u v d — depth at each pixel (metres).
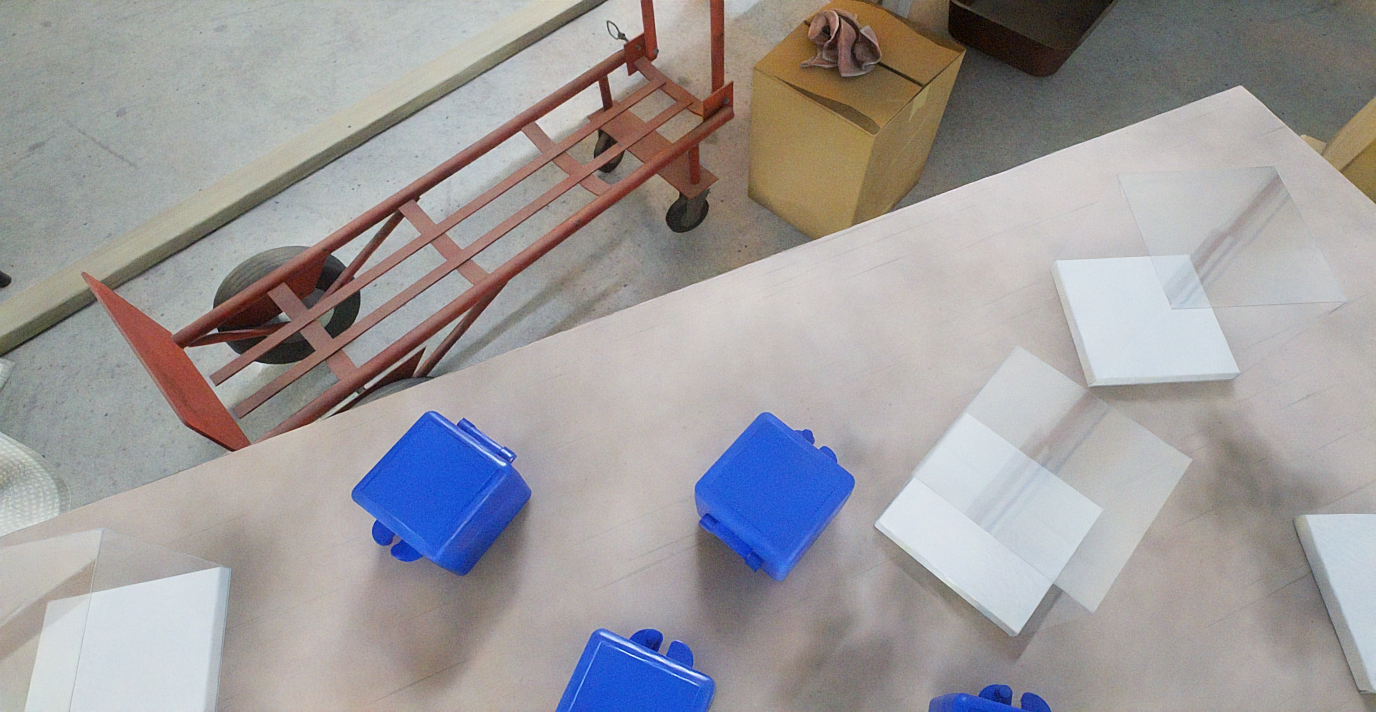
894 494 0.444
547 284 1.488
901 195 1.545
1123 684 0.392
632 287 1.481
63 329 1.457
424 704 0.393
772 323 0.503
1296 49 1.779
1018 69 1.758
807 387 0.480
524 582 0.423
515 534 0.437
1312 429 0.459
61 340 1.445
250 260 1.223
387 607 0.418
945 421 0.466
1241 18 1.836
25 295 1.451
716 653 0.403
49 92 1.784
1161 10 1.856
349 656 0.406
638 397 0.478
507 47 1.790
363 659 0.405
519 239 1.544
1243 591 0.414
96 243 1.559
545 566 0.427
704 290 0.517
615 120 1.514
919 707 0.388
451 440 0.407
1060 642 0.403
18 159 1.679
